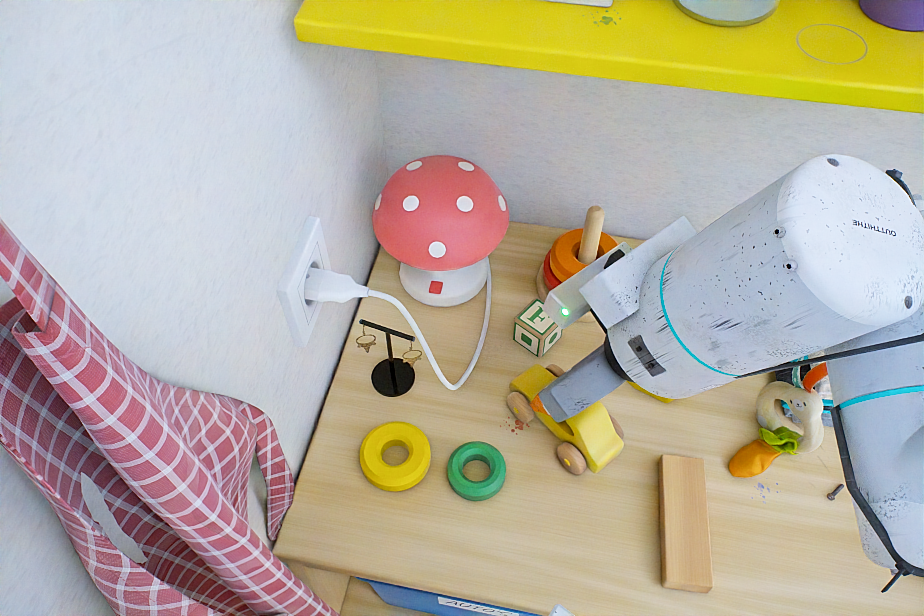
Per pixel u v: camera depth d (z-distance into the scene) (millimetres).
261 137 531
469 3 528
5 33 291
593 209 754
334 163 698
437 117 820
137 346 415
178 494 372
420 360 801
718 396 774
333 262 742
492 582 663
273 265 590
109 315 384
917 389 419
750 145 770
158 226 417
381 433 725
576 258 837
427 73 777
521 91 771
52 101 321
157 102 397
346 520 697
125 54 365
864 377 442
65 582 386
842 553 679
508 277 868
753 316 421
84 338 309
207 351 500
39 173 320
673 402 770
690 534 668
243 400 573
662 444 742
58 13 317
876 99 479
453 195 741
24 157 310
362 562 674
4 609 343
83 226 353
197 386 494
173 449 360
